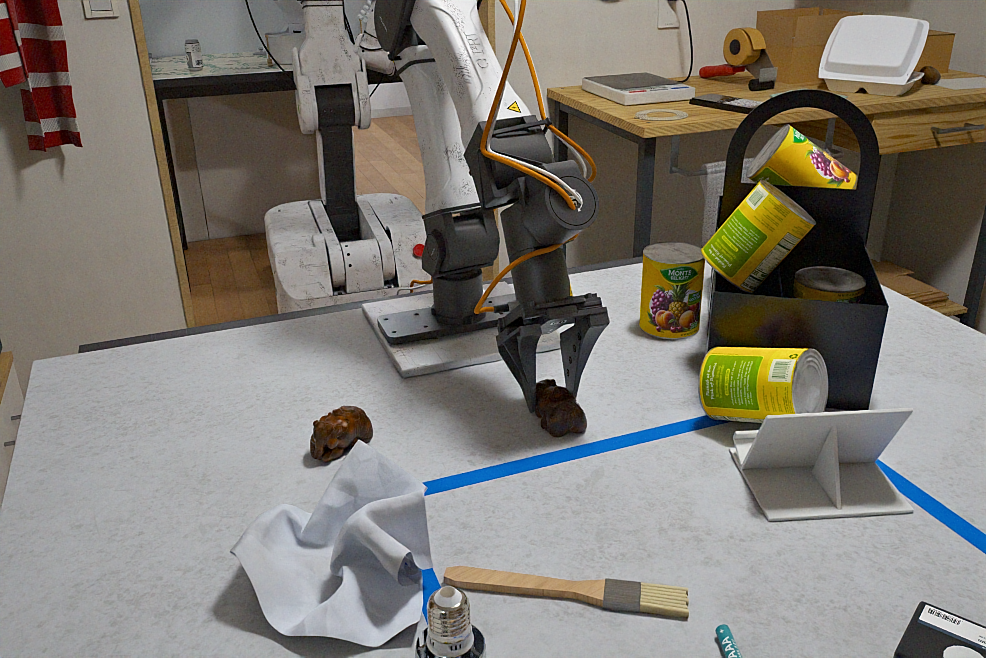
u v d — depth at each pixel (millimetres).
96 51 2008
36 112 1919
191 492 815
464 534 753
